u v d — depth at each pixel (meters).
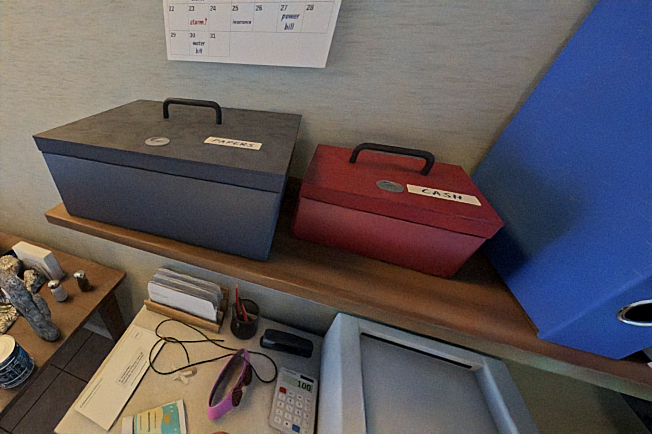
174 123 0.377
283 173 0.247
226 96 0.478
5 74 0.637
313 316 0.761
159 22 0.445
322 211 0.323
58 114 0.652
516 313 0.270
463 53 0.338
